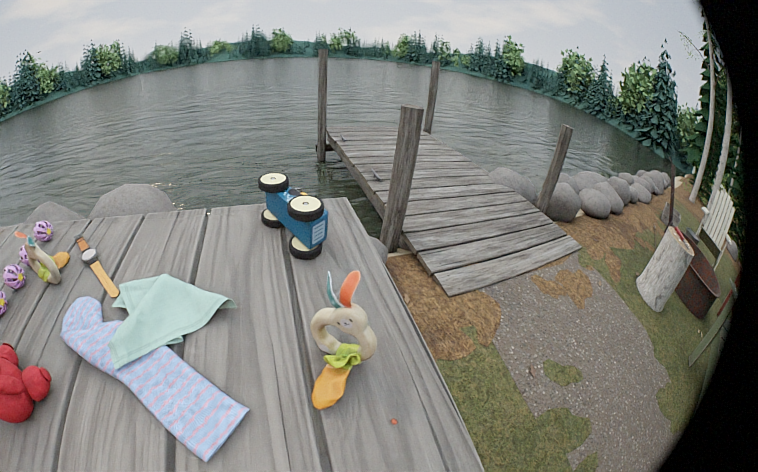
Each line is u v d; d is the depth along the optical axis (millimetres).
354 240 439
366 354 229
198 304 311
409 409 204
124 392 204
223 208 525
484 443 444
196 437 173
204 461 159
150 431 174
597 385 419
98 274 348
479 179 1862
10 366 142
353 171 2231
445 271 1062
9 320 232
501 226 1321
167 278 332
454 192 1674
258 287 353
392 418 198
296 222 402
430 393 215
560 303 806
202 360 255
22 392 128
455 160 2183
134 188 1536
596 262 959
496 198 1602
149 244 424
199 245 441
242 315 312
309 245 388
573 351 592
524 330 747
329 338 262
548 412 442
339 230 464
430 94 2738
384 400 216
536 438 386
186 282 355
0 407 95
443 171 1965
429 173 1925
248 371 248
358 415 205
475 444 451
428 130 2942
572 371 525
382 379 237
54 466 99
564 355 596
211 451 163
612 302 698
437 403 204
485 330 788
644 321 499
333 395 210
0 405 96
